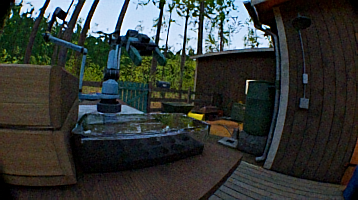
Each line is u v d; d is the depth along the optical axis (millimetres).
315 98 759
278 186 756
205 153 296
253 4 1035
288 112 1036
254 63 4097
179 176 193
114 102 595
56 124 82
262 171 1115
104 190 116
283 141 1043
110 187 127
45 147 66
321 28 548
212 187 164
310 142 753
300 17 622
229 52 4631
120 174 166
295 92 973
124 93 2736
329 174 390
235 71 4757
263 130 1510
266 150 1268
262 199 653
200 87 6200
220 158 269
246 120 1747
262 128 1515
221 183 195
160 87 3834
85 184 110
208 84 5827
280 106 1111
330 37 470
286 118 1051
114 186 132
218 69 5406
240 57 4557
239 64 4606
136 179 165
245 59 4388
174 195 142
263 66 3816
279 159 1037
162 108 3703
